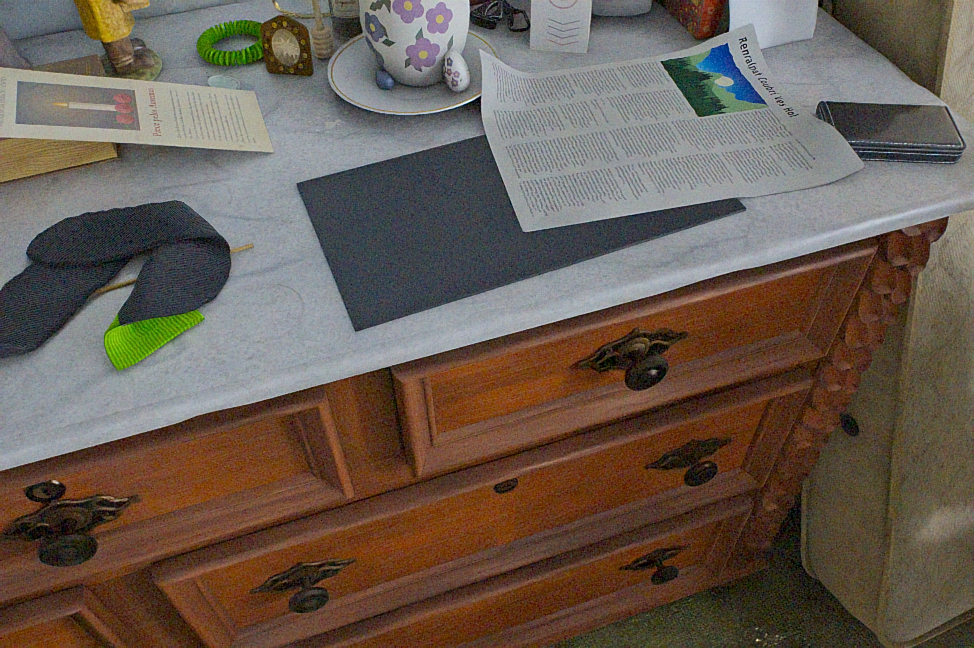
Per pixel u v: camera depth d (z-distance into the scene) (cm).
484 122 67.5
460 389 64.6
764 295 69.2
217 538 69.2
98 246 57.8
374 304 53.9
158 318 53.4
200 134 64.8
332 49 75.9
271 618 82.9
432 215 60.0
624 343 67.3
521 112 69.1
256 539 69.6
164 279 54.4
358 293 54.7
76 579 62.7
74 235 58.7
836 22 78.9
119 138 61.0
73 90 64.0
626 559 103.6
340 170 64.4
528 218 59.5
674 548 106.1
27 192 63.4
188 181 63.9
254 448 61.4
